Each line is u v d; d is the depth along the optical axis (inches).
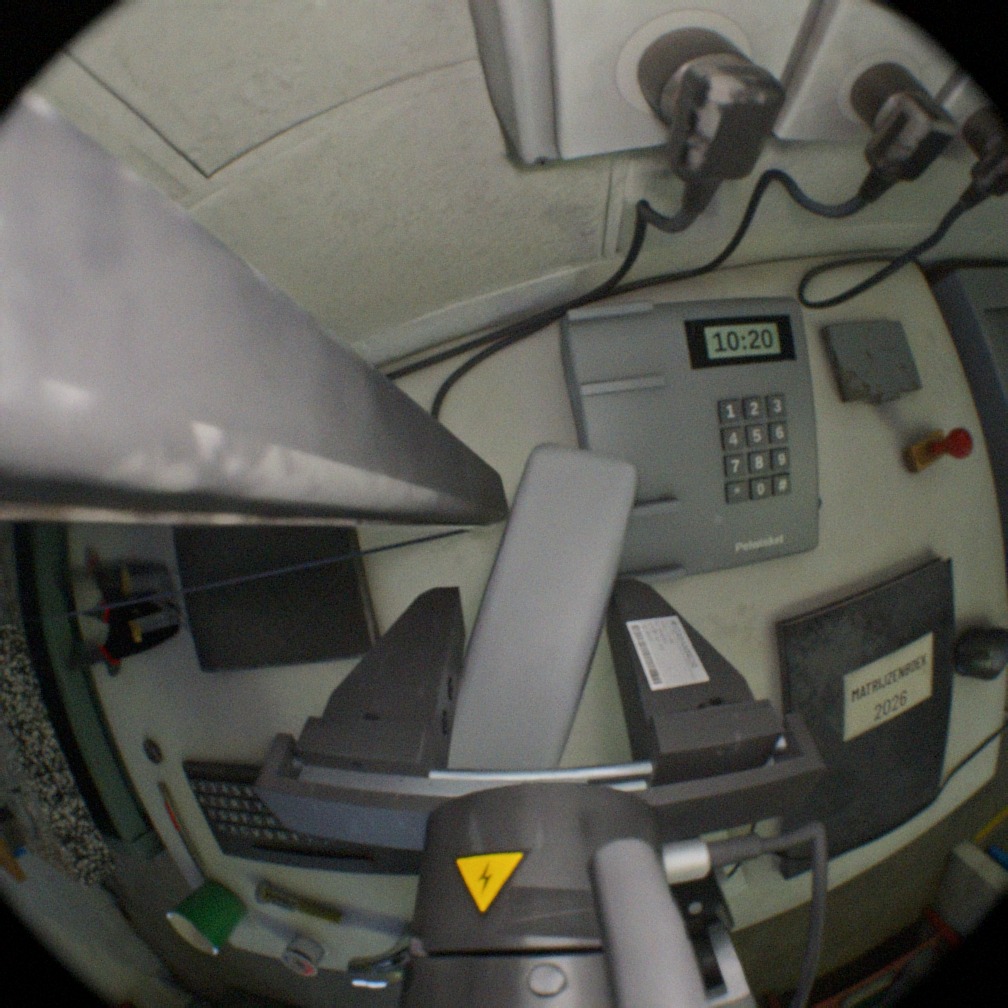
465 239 10.05
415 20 3.81
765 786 3.43
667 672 5.00
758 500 12.47
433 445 4.59
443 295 12.43
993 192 3.44
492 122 6.44
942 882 31.80
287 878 15.25
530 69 3.73
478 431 14.90
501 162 7.62
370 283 10.70
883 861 35.59
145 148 4.08
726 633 13.65
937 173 7.38
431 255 10.33
